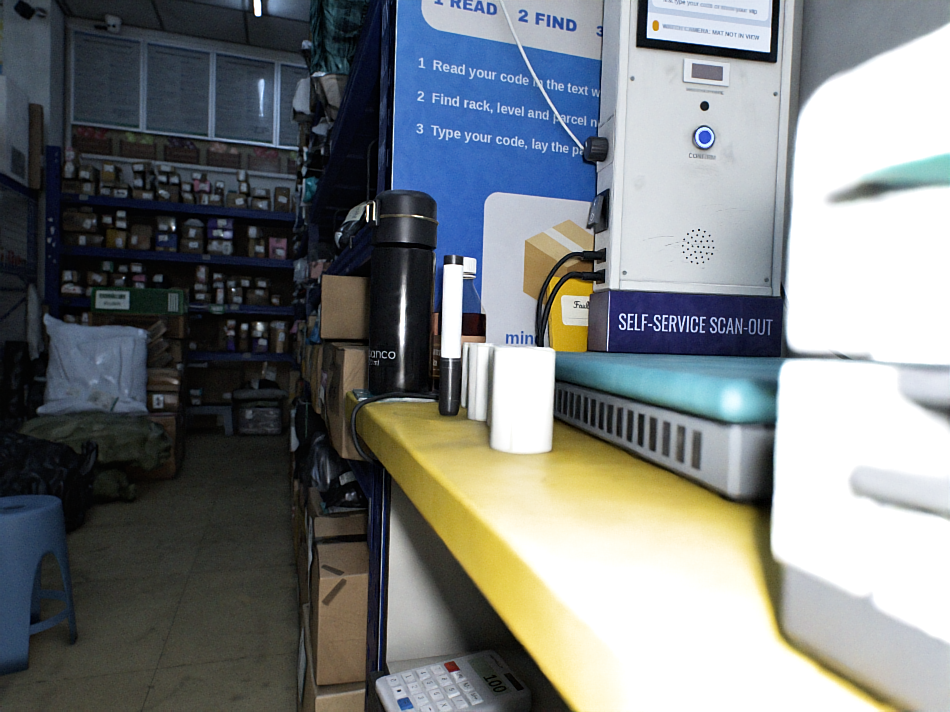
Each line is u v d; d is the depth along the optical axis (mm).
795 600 131
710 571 189
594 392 418
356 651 896
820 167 126
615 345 694
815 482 126
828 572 122
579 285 797
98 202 4308
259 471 3518
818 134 127
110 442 2864
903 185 109
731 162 715
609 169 705
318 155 1911
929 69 106
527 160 804
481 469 322
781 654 140
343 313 1071
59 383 3076
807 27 1129
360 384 858
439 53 764
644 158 697
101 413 2999
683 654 138
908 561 107
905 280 109
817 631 125
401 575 739
